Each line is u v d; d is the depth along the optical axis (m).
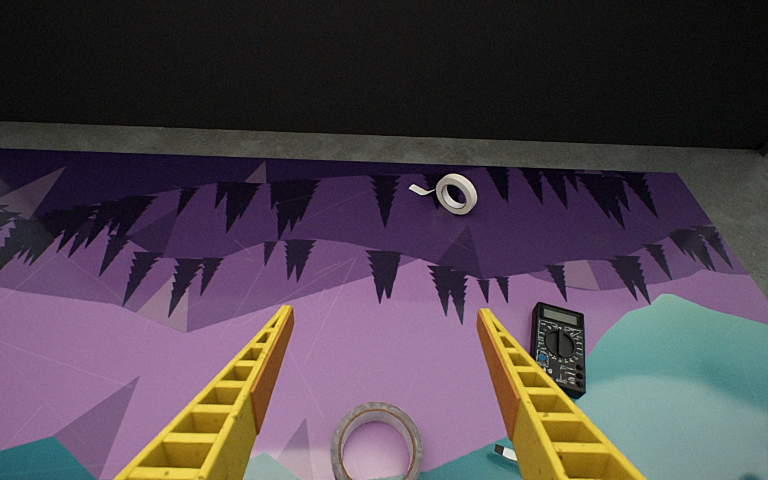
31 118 0.892
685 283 0.673
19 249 0.670
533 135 0.909
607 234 0.739
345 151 0.874
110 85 0.830
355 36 0.750
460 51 0.768
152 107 0.868
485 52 0.769
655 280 0.675
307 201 0.766
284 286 0.642
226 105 0.862
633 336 0.606
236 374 0.150
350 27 0.738
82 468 0.470
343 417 0.480
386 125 0.894
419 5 0.708
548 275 0.674
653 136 0.907
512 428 0.139
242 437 0.129
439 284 0.655
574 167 0.866
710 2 0.699
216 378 0.141
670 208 0.789
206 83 0.824
